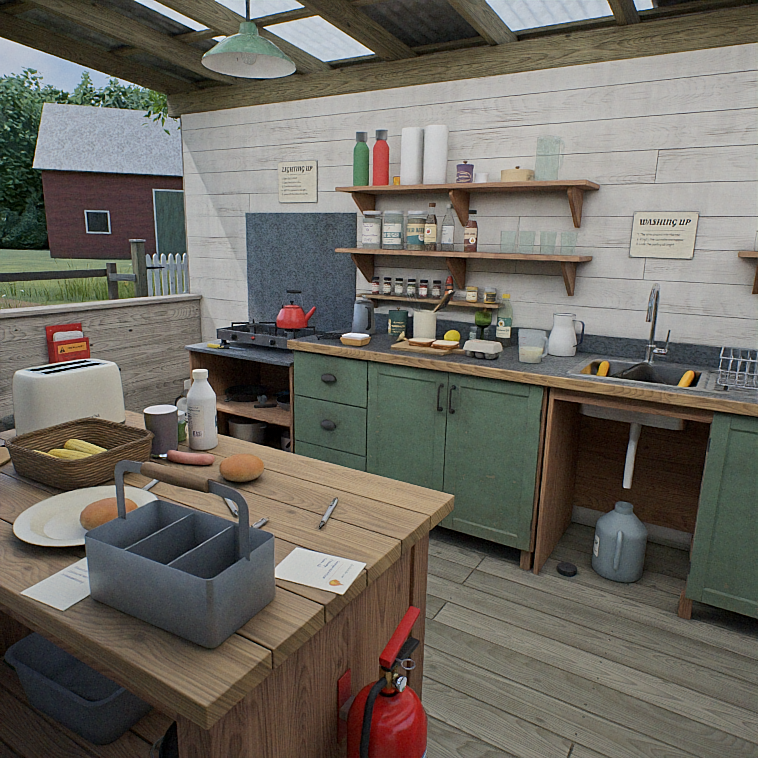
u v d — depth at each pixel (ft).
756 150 7.840
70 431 5.044
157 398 13.204
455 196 9.509
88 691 5.101
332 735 3.634
